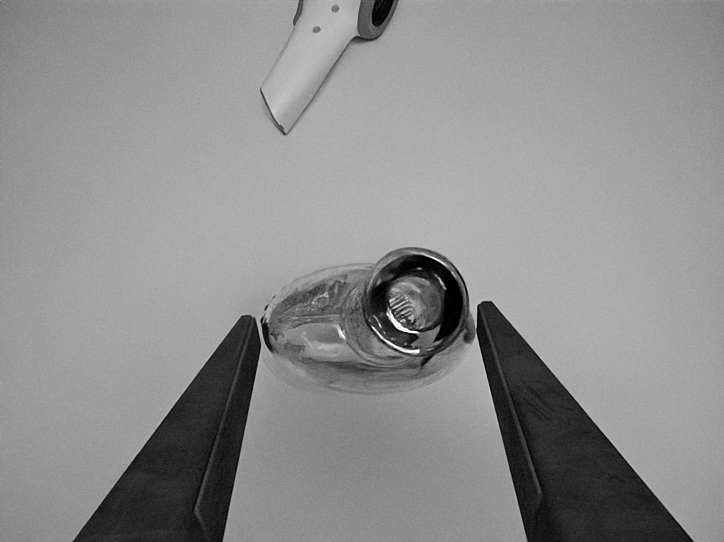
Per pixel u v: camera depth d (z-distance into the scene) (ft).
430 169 1.492
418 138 1.504
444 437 1.403
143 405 1.430
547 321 1.435
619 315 1.433
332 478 1.397
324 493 1.393
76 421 1.428
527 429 0.478
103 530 0.418
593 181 1.478
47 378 1.443
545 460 0.447
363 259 1.465
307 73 1.411
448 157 1.495
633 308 1.434
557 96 1.510
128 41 1.557
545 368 0.540
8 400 1.439
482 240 1.465
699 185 1.471
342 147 1.505
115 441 1.420
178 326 1.453
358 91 1.524
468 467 1.393
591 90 1.510
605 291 1.441
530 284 1.447
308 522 1.385
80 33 1.563
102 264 1.478
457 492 1.386
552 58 1.524
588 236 1.460
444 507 1.382
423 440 1.404
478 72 1.524
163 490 0.446
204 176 1.503
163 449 0.483
